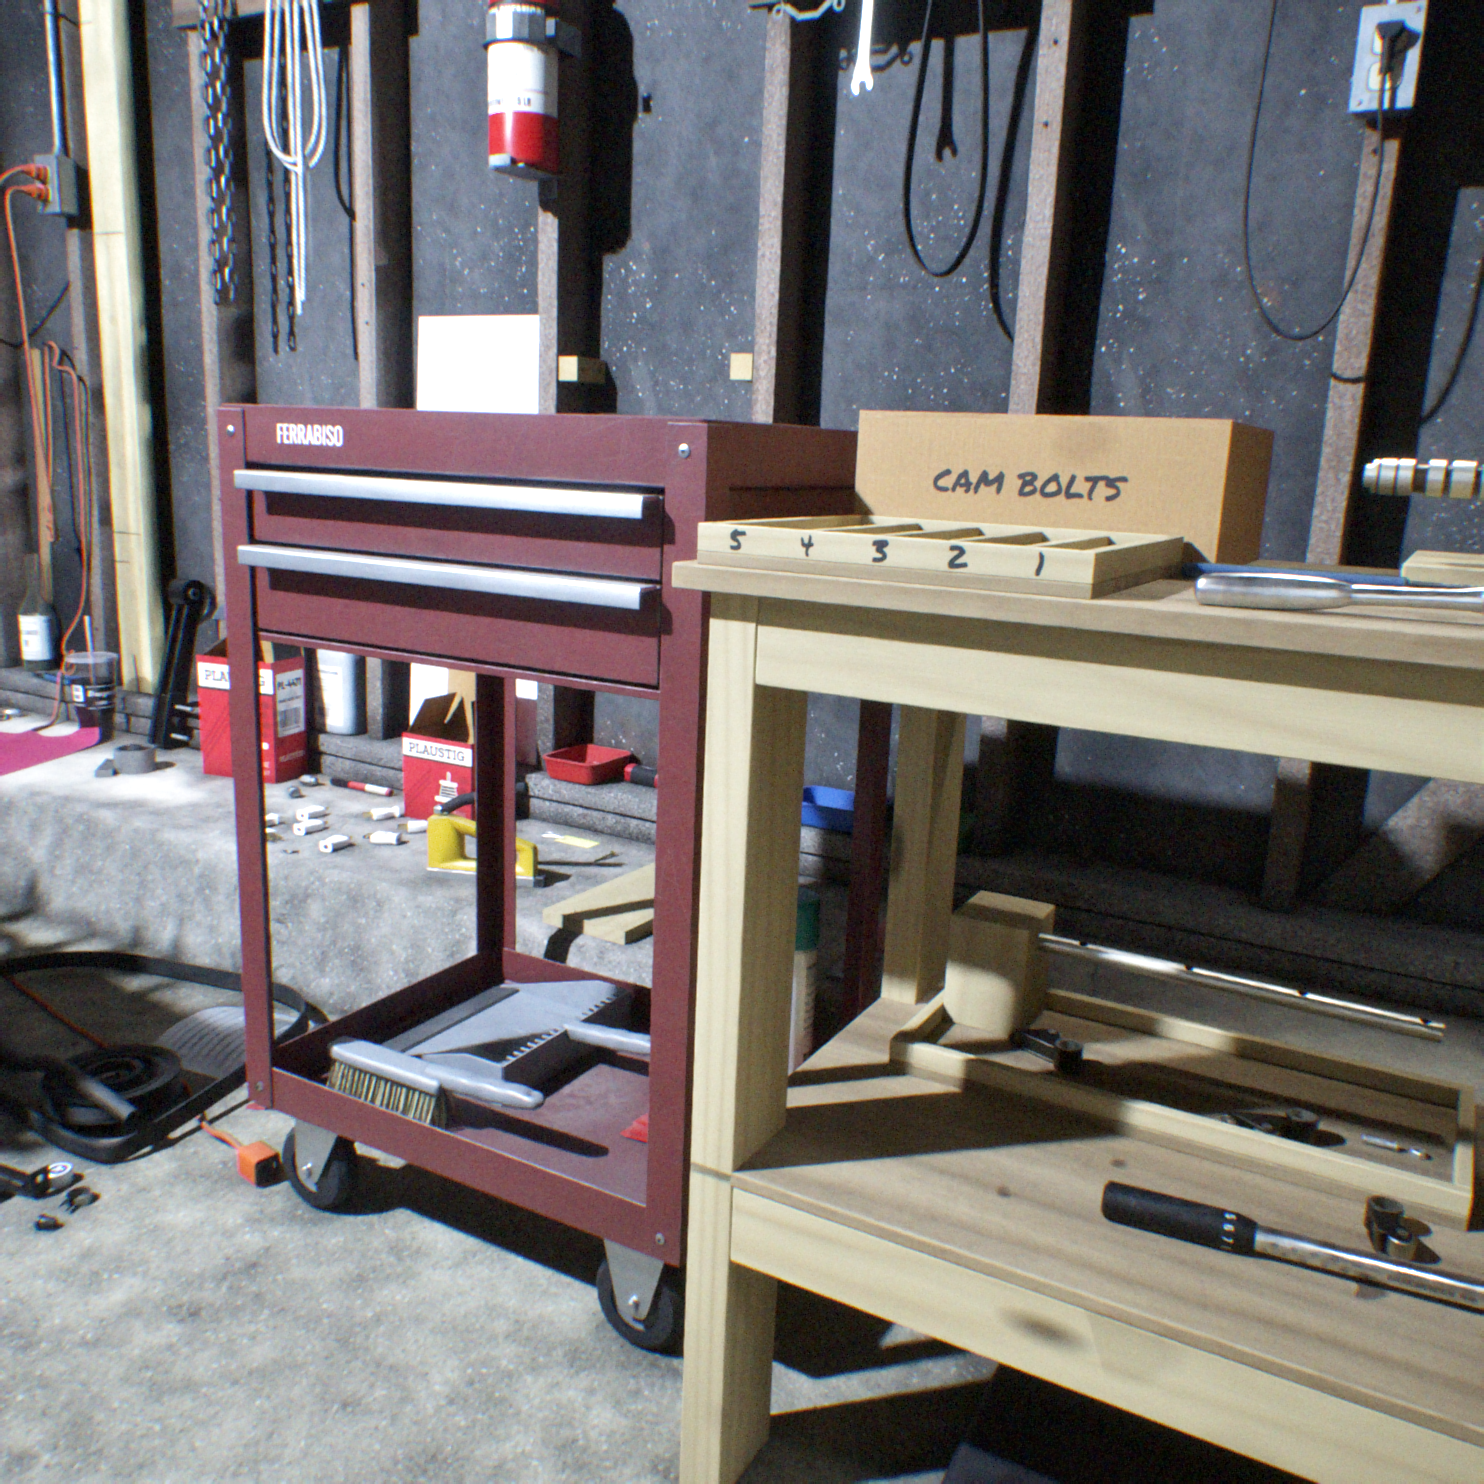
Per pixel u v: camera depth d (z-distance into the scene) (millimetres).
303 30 2397
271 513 1228
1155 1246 921
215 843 2089
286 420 1195
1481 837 1680
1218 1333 831
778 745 956
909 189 1753
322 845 2059
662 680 1039
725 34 1994
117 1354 1201
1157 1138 1057
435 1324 1260
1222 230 1706
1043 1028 1240
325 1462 1085
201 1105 1603
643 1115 1377
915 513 1088
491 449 1086
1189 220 1724
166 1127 1556
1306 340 1678
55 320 2876
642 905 1825
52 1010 1880
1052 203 1718
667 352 2139
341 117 2387
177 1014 1900
